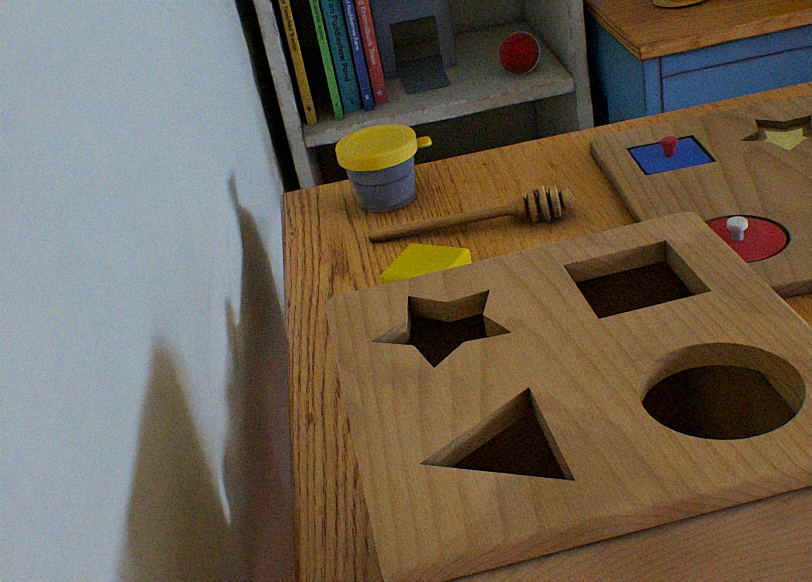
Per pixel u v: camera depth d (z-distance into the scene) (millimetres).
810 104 746
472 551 271
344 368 354
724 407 401
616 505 275
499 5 1424
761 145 703
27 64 327
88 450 305
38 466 263
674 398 441
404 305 383
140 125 482
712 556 286
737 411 388
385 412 328
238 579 481
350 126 1206
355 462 505
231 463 526
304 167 1222
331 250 703
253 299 749
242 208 800
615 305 413
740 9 1072
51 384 286
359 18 1195
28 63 329
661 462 287
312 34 1413
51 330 296
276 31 1141
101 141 401
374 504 292
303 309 641
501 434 434
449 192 748
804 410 295
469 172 772
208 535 439
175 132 573
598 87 1332
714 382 406
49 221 315
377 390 339
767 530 285
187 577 389
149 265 438
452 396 330
